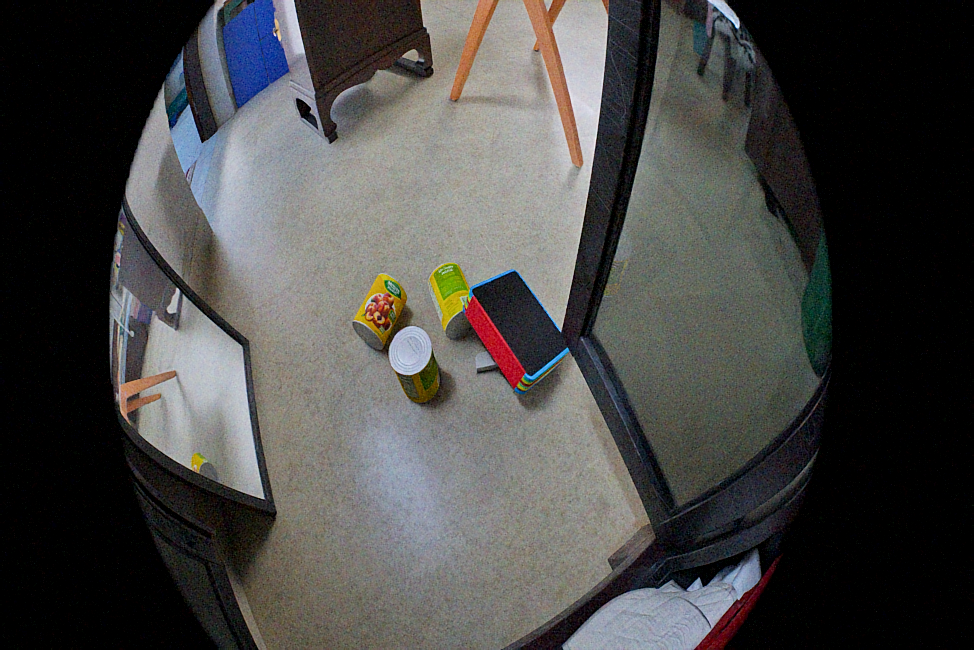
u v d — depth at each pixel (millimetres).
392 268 827
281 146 1159
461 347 726
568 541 546
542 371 608
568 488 589
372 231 886
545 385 678
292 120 1248
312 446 651
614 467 595
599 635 282
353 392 698
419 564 547
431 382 648
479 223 867
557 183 917
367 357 731
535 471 608
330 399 694
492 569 537
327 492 609
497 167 957
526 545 551
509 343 612
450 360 715
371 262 841
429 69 1231
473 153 993
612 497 571
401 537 570
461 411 668
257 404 695
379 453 641
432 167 977
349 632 483
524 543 553
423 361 603
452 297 688
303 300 810
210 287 874
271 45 1407
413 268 822
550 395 668
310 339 760
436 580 533
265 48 1394
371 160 1023
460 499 597
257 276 864
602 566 517
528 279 786
